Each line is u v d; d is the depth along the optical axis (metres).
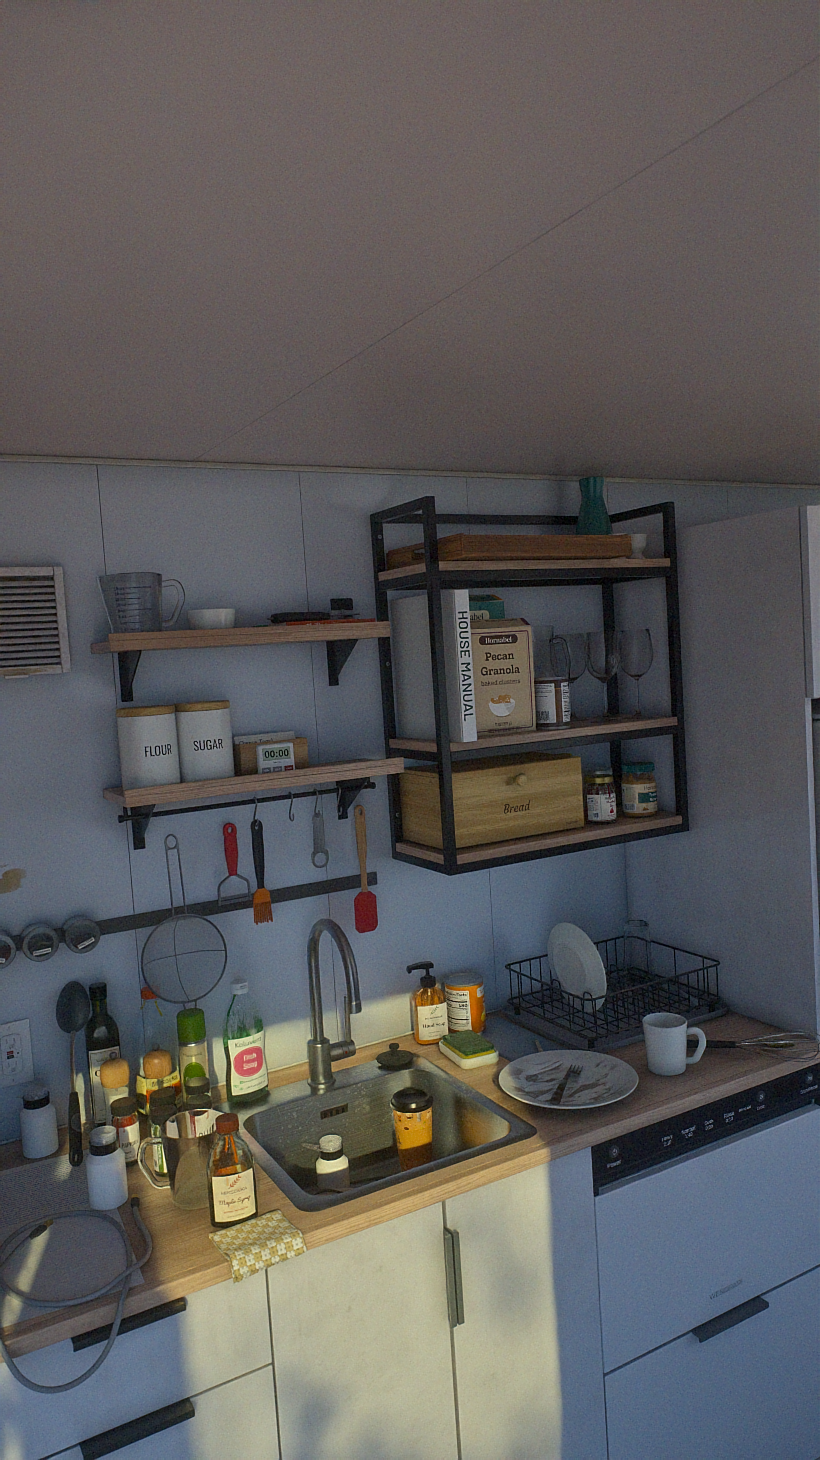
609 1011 2.302
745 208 0.961
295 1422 1.505
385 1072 2.045
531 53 0.688
